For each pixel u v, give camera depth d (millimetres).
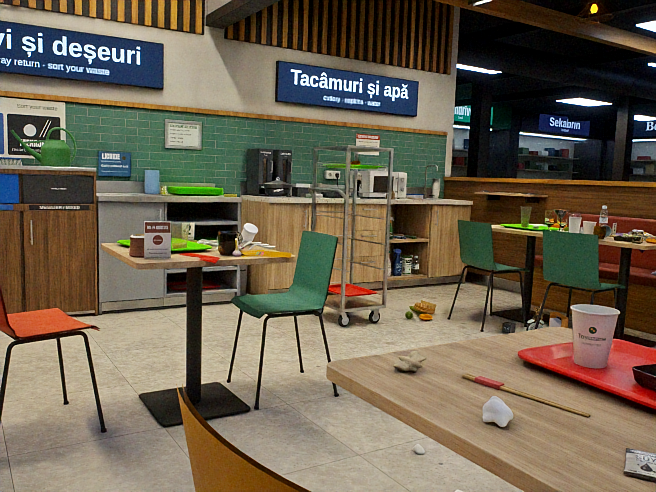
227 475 652
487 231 4392
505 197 6181
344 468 2262
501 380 1068
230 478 647
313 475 2200
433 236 6159
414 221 6327
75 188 4307
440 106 6792
